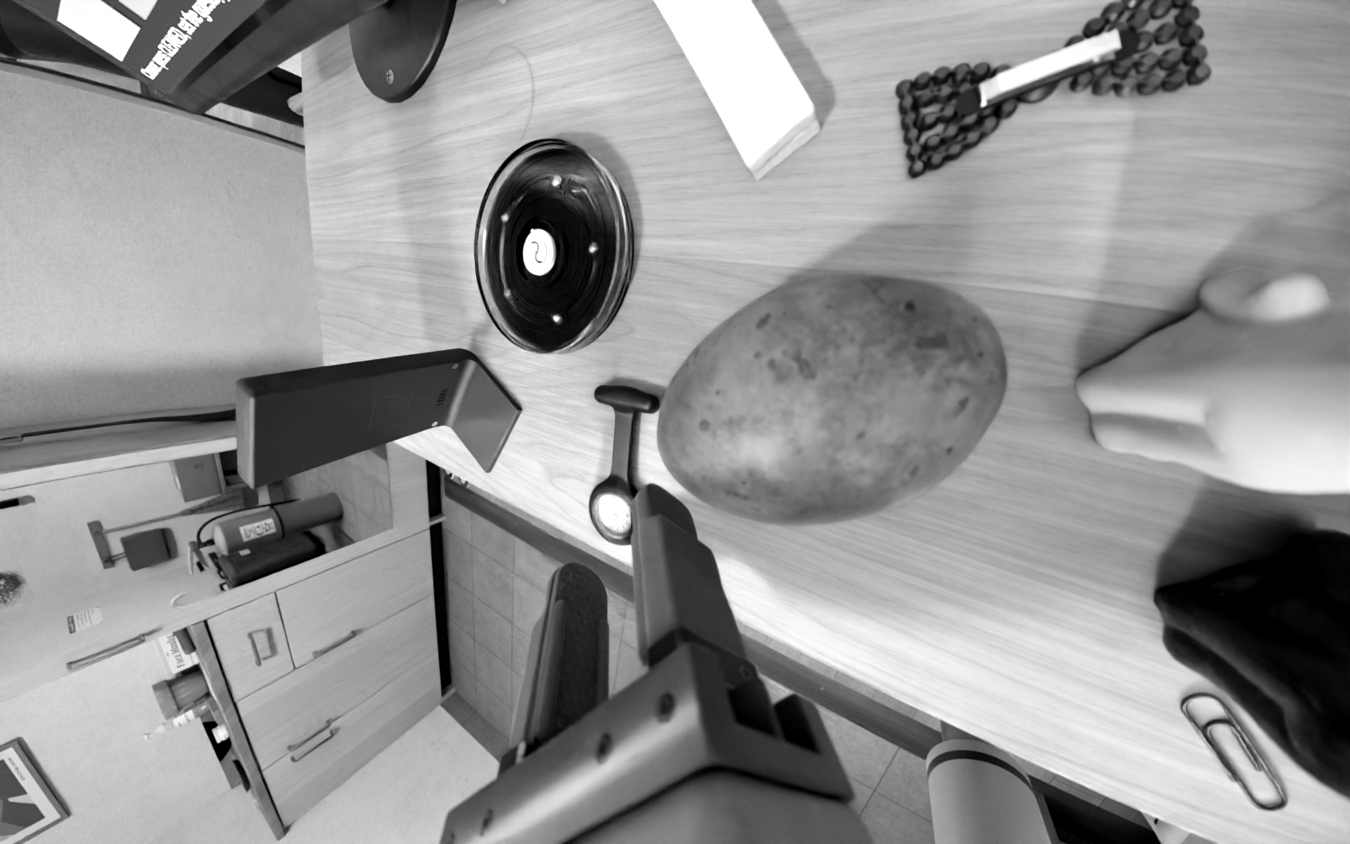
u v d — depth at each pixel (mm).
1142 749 111
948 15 101
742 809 51
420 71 205
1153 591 104
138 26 149
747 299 147
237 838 1407
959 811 382
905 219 117
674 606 94
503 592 1703
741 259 145
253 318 1286
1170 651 99
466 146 205
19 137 763
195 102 206
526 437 226
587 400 197
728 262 148
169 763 1345
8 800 949
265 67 161
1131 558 105
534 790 76
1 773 934
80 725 1103
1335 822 86
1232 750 99
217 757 1371
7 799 947
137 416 1072
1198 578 97
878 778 988
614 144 161
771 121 117
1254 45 73
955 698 137
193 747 1409
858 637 151
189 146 1036
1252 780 97
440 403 237
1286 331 60
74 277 917
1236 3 73
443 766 1825
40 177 815
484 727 2033
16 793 967
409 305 261
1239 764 98
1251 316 66
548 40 166
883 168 117
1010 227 105
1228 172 81
